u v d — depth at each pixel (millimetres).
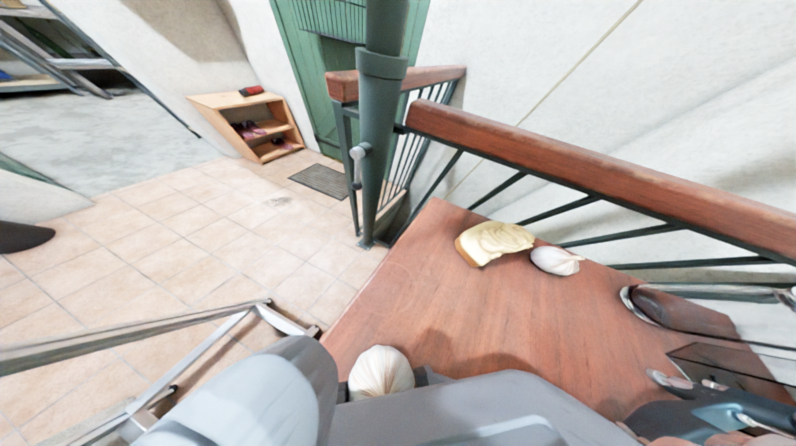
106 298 681
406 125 235
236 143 1190
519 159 203
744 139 342
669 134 485
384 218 1433
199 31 841
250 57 1021
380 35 147
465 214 283
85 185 994
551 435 57
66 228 827
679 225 191
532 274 226
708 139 395
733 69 405
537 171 212
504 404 70
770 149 303
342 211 1169
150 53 774
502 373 92
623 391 157
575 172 187
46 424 483
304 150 1582
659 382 161
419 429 63
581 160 175
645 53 438
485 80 624
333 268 902
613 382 160
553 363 163
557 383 153
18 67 1460
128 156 1194
